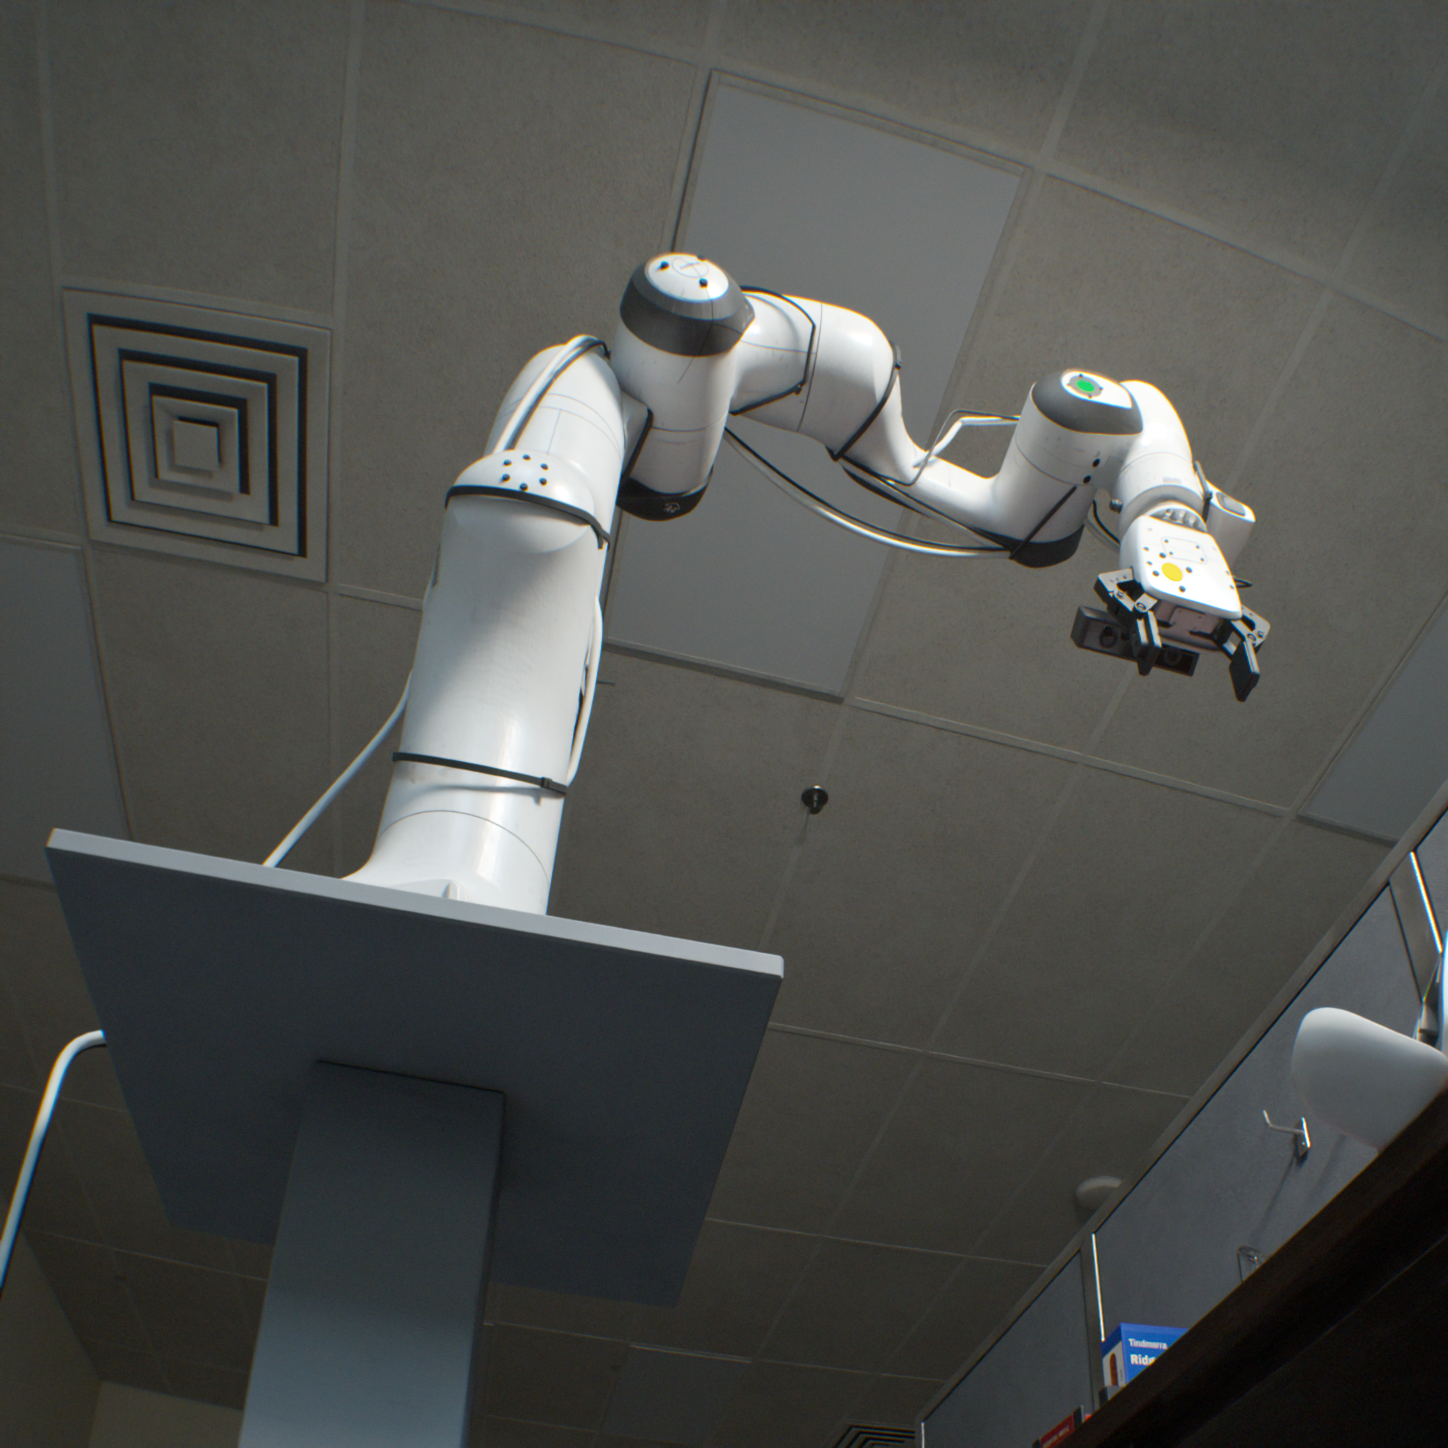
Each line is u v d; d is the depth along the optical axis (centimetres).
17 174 199.6
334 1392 54.6
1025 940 370.8
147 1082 64.8
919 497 123.6
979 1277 533.6
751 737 313.4
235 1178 72.3
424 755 73.9
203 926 55.2
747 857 344.8
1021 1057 414.3
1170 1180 194.8
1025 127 206.5
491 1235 66.6
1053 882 352.5
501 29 191.7
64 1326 589.5
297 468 252.8
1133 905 359.6
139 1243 525.0
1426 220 214.3
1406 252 219.5
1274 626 287.2
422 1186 61.0
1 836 332.4
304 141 203.2
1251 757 317.7
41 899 354.5
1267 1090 172.1
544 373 96.1
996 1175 470.2
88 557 266.4
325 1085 62.3
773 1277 532.5
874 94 202.6
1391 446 251.1
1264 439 251.6
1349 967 157.5
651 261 101.4
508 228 218.8
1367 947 154.3
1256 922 365.1
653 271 100.2
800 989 387.4
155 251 215.4
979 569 277.2
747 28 193.8
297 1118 67.2
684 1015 60.1
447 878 69.0
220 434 246.3
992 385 244.5
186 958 56.9
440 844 71.1
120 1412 654.7
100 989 58.7
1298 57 194.2
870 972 381.5
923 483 123.1
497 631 77.9
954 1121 442.5
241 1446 52.1
